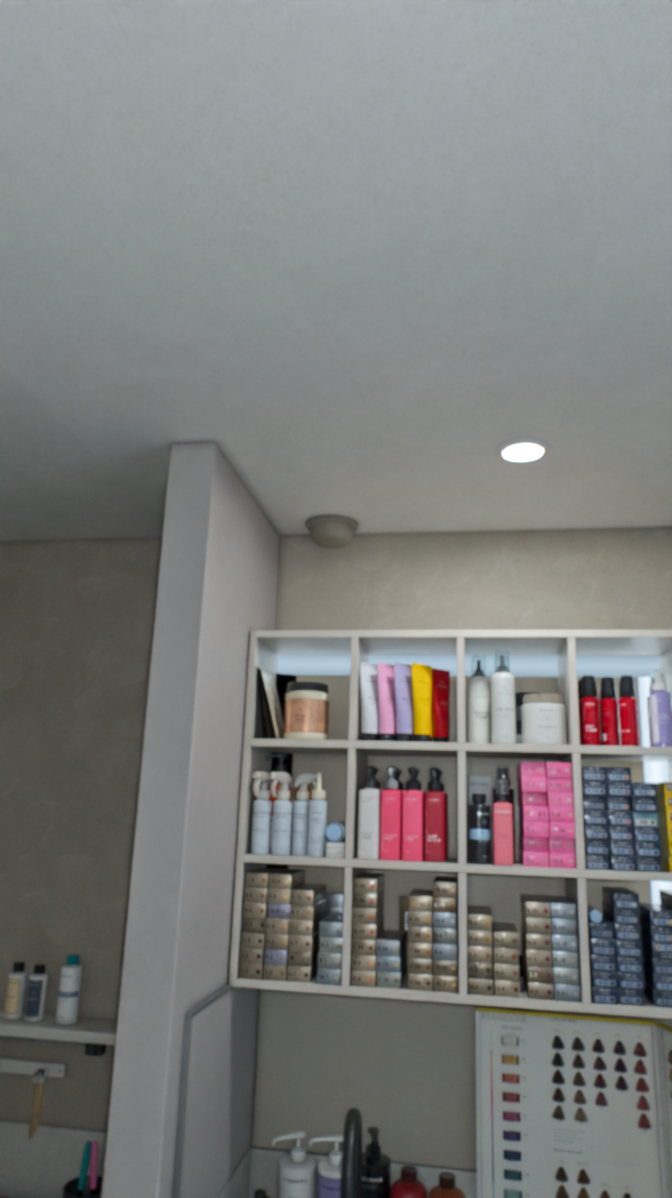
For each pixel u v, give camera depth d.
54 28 0.790
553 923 1.656
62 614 2.292
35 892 2.100
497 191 0.977
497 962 1.654
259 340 1.308
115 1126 1.367
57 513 2.133
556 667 1.998
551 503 1.948
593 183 0.960
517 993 1.632
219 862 1.673
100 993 2.008
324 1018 1.901
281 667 2.114
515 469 1.763
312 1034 1.896
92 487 1.948
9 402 1.542
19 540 2.369
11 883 2.116
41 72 0.838
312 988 1.686
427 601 2.131
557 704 1.772
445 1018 1.860
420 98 0.854
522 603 2.088
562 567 2.096
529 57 0.803
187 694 1.543
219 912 1.670
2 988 2.050
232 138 0.913
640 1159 1.695
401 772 1.910
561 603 2.072
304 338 1.298
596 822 1.688
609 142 0.901
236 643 1.810
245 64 0.821
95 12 0.773
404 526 2.141
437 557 2.157
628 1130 1.712
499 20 0.767
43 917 2.079
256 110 0.875
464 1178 1.772
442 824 1.739
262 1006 1.930
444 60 0.809
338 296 1.188
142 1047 1.392
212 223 1.048
